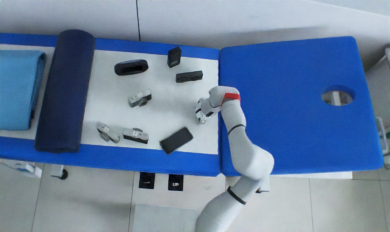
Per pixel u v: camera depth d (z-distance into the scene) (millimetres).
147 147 1276
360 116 1203
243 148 813
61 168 1699
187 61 1478
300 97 1309
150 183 1698
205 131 1336
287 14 1409
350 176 1405
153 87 1396
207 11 1424
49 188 1774
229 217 825
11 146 1209
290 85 1344
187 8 1411
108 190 1815
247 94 1379
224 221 822
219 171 1279
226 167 1263
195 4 1384
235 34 1571
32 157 1206
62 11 1438
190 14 1448
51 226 1685
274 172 1213
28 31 1580
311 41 1412
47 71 1371
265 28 1513
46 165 1829
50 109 1198
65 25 1537
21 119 1201
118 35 1612
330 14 1382
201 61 1487
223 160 1278
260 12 1410
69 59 1304
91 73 1393
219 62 1504
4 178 1760
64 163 1224
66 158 1220
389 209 1957
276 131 1273
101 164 1232
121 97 1357
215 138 1328
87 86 1336
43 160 1213
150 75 1423
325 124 1229
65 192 1777
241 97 1380
